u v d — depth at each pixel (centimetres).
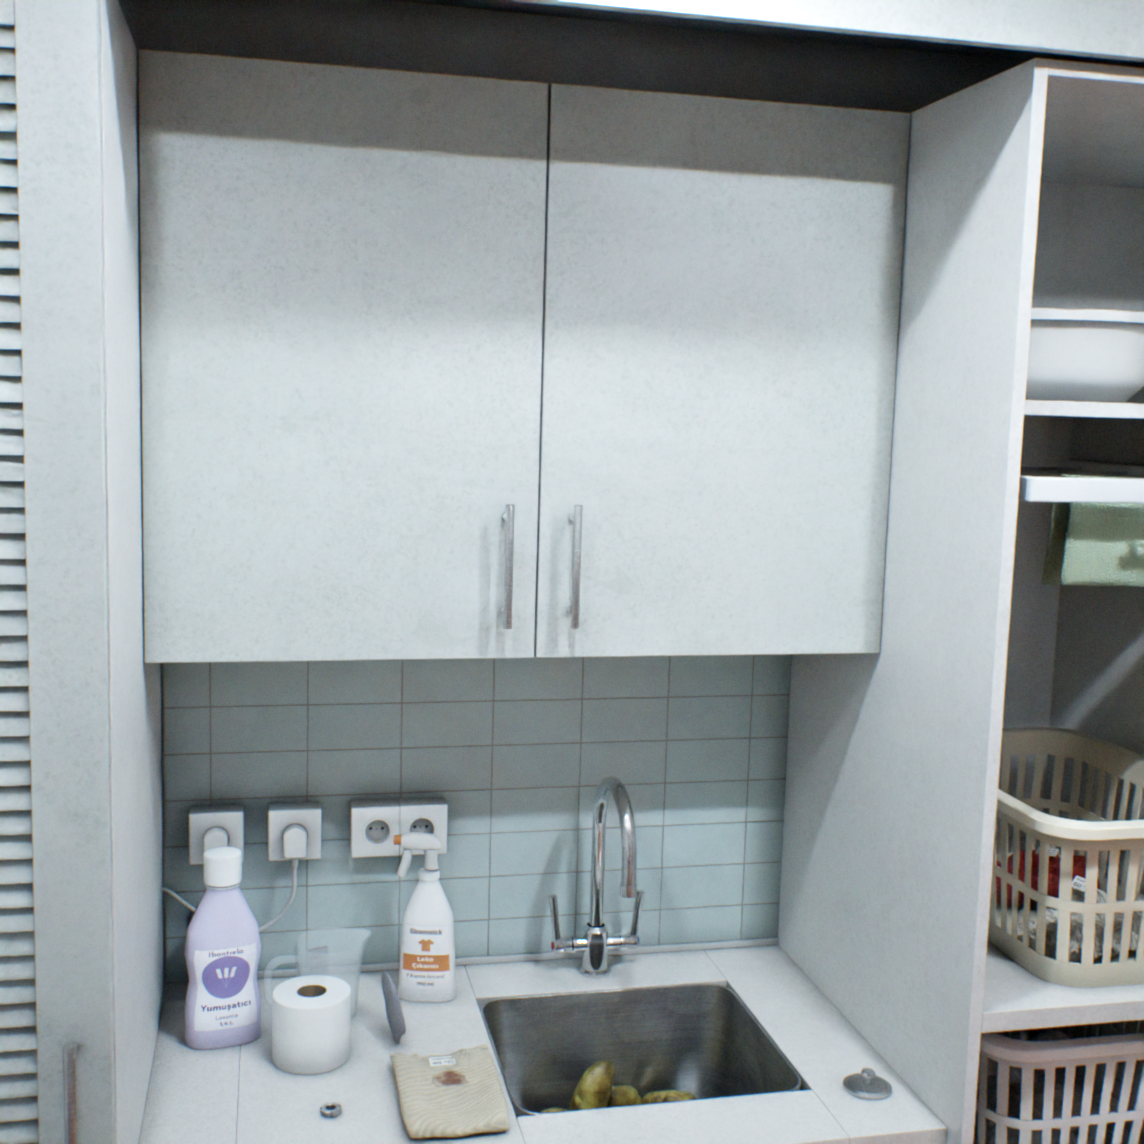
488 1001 212.6
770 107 183.0
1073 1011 175.5
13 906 138.4
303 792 215.0
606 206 179.8
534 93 175.8
